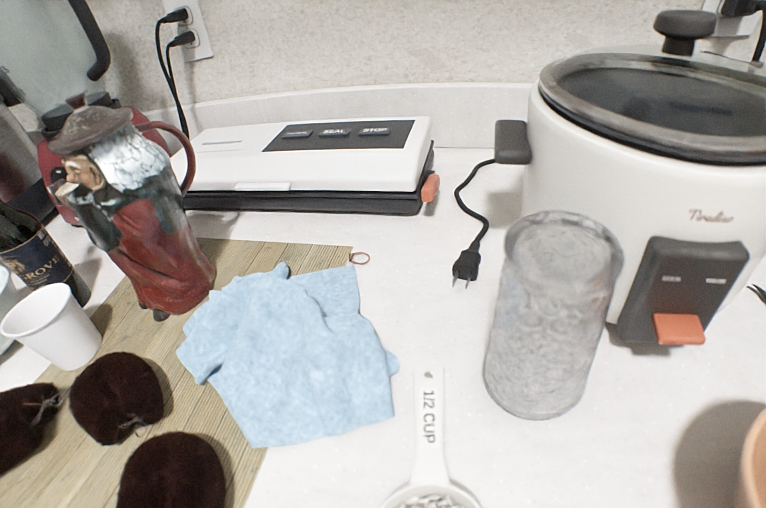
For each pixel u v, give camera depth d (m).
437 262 0.418
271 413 0.292
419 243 0.445
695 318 0.252
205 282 0.408
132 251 0.333
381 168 0.452
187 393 0.320
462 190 0.516
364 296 0.393
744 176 0.196
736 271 0.222
